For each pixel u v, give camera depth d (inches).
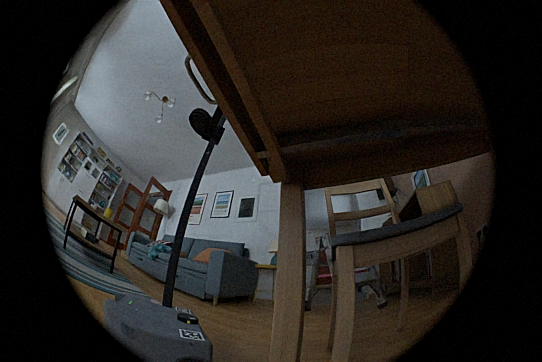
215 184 132.24
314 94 12.48
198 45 8.03
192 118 31.56
